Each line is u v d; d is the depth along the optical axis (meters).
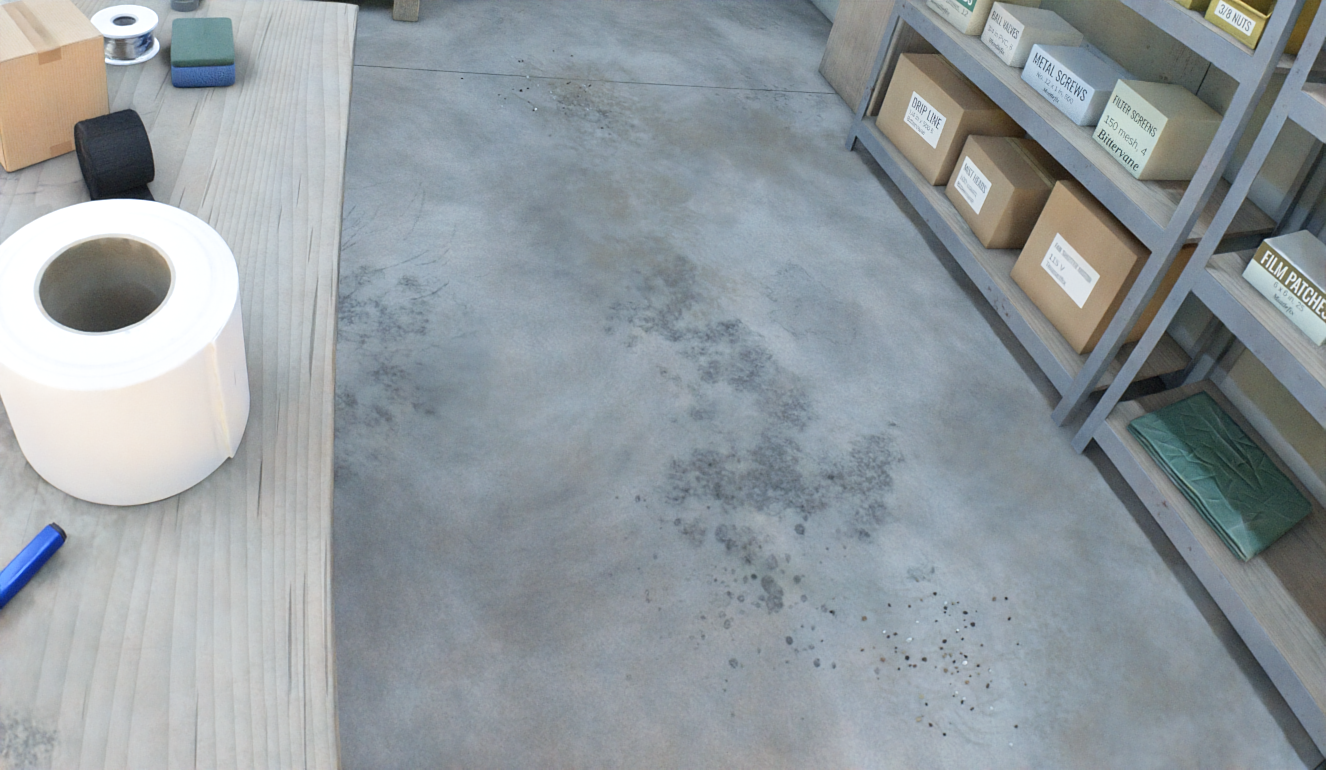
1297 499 1.357
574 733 0.992
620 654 1.124
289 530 0.414
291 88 0.826
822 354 1.838
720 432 1.583
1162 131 1.653
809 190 2.462
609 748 0.979
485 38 2.930
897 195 2.526
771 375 1.752
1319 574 1.198
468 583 1.189
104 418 0.361
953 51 2.249
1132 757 0.982
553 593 1.203
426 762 0.909
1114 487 1.556
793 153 2.640
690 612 1.211
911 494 1.500
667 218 2.207
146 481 0.392
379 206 2.004
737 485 1.470
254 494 0.428
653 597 1.227
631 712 1.037
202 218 0.627
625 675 1.092
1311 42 1.236
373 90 2.473
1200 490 1.376
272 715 0.316
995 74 2.093
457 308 1.756
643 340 1.783
